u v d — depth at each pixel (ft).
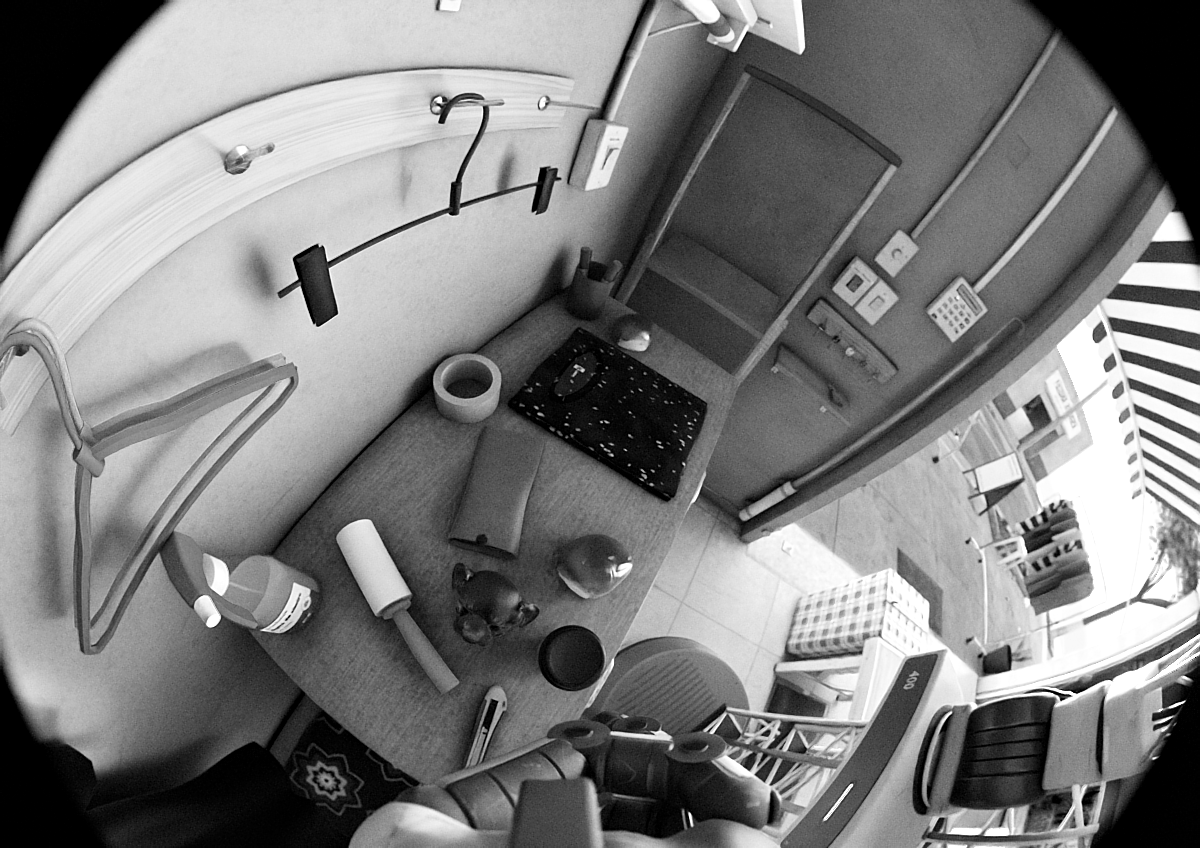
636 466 1.734
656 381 2.070
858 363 2.783
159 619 0.481
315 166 0.443
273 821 0.531
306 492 1.158
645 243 2.635
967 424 14.864
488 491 1.420
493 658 1.188
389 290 1.015
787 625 4.713
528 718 1.108
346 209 0.642
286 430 0.908
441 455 1.518
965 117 0.726
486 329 1.830
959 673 5.300
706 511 5.271
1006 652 5.066
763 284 2.798
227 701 0.893
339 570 1.140
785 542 5.406
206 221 0.292
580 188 1.460
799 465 4.038
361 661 1.010
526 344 1.988
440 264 1.161
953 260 1.609
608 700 2.753
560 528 1.530
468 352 1.815
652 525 1.671
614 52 0.850
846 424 2.911
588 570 1.295
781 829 2.930
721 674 3.137
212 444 0.536
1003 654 5.138
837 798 0.671
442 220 1.000
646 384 2.038
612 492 1.693
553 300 2.258
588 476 1.695
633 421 1.859
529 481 1.543
